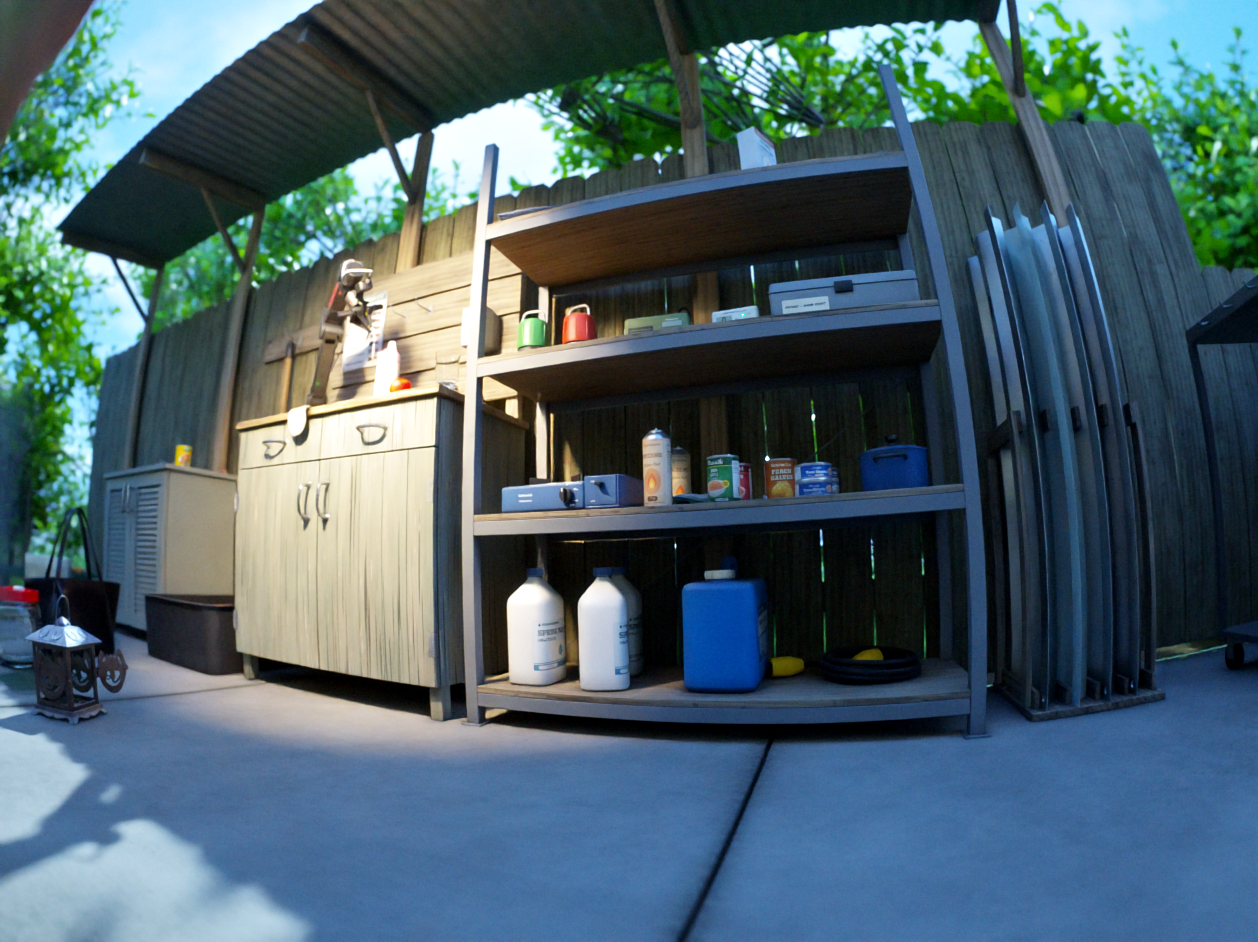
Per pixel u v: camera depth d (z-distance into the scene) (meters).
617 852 0.718
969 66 3.875
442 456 1.527
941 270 1.211
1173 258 1.422
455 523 1.558
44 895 0.305
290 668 1.949
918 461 1.300
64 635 0.899
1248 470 1.260
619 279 1.936
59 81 3.322
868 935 0.464
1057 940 0.361
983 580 1.096
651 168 2.053
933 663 1.404
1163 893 0.356
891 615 1.596
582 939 0.501
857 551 1.654
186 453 2.226
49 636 0.878
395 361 1.701
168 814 0.618
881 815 0.763
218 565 2.291
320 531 1.591
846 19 1.886
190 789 0.730
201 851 0.546
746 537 1.760
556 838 0.762
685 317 1.530
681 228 1.657
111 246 2.712
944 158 1.724
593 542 1.905
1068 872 0.473
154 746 0.878
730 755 1.141
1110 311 1.497
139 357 3.013
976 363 1.617
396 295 2.182
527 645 1.442
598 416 1.964
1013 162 1.644
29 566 2.051
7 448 0.066
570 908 0.566
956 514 1.578
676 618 1.799
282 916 0.458
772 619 1.699
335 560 1.558
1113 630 1.077
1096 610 1.148
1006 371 1.327
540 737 1.304
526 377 1.672
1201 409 1.128
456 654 1.496
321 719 1.313
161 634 1.743
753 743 1.213
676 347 1.379
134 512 2.133
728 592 1.322
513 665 1.447
